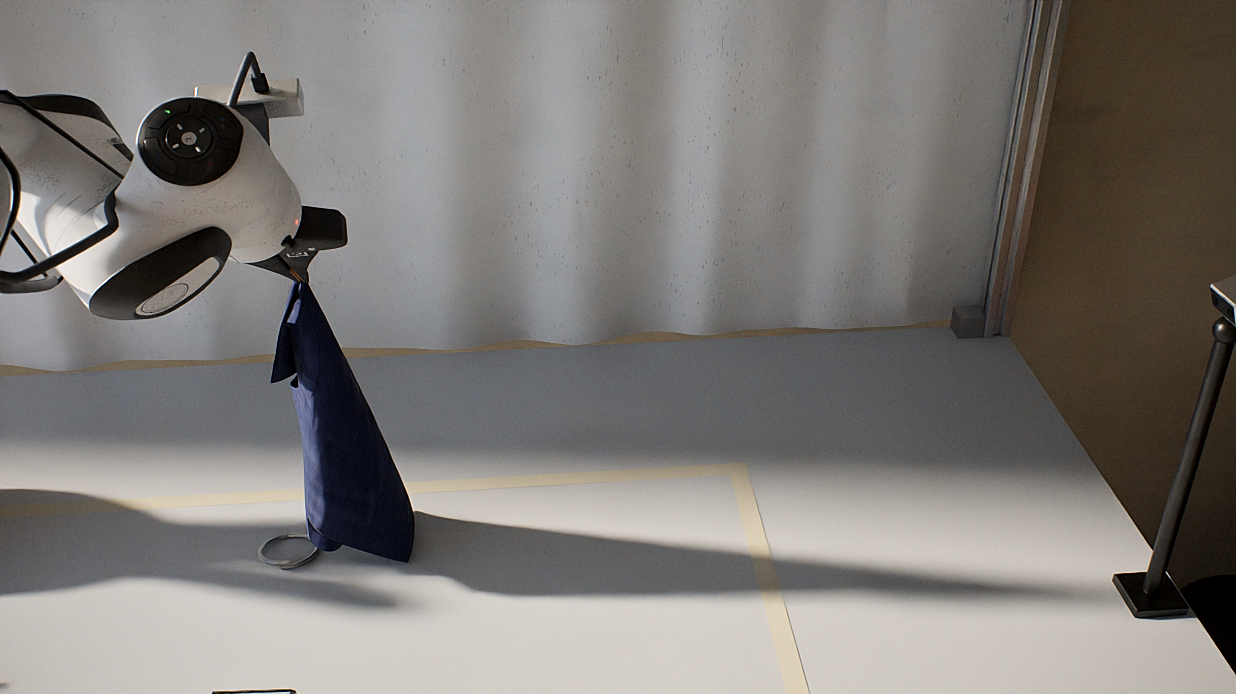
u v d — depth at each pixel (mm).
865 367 1754
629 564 1409
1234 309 1127
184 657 1298
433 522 1479
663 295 1816
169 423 1665
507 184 1695
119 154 900
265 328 1788
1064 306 1974
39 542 1460
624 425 1643
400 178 1679
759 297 1818
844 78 1645
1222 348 1166
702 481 1537
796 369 1753
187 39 1552
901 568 1396
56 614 1356
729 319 1830
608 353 1798
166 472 1572
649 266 1788
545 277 1772
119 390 1737
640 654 1290
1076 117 1799
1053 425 1626
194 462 1589
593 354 1796
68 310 1734
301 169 1666
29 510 1511
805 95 1656
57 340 1755
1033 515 1471
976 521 1463
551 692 1248
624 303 1808
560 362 1779
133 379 1760
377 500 1367
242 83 1025
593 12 1563
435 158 1656
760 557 1415
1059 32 1572
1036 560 1403
